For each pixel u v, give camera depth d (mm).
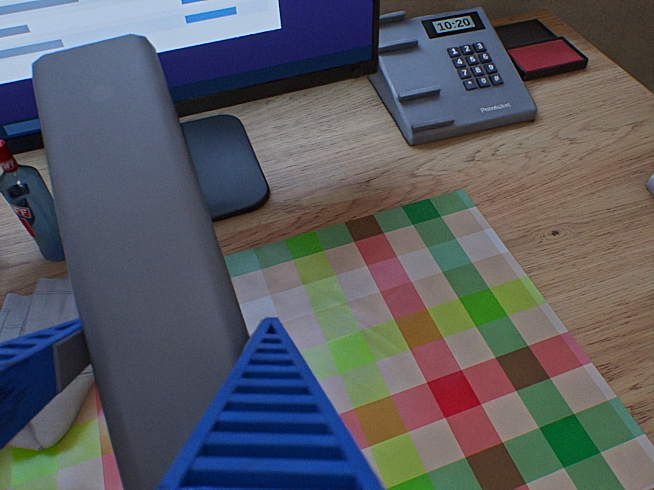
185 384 157
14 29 492
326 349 544
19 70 516
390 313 569
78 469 473
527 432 488
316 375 526
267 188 675
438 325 559
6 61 507
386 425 494
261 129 766
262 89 618
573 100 799
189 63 568
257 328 167
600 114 777
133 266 165
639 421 494
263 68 600
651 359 533
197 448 93
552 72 833
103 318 160
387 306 575
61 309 555
